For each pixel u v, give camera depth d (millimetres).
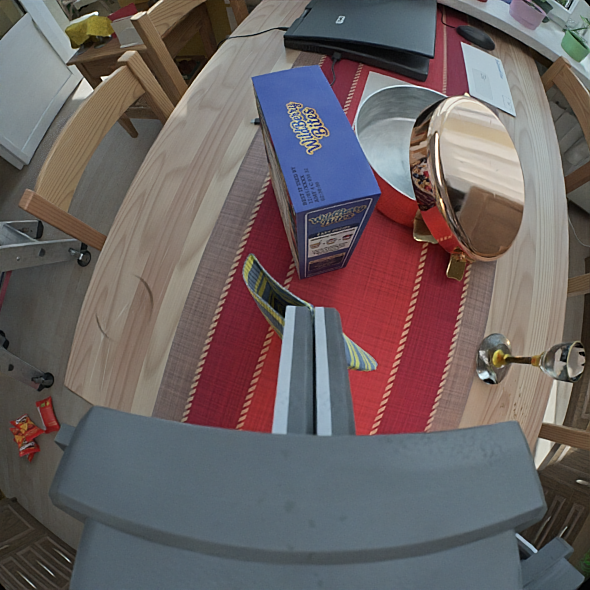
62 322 1171
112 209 1251
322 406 71
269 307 138
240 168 426
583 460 696
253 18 502
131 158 1295
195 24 821
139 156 1294
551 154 423
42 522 979
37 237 1221
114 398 378
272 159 264
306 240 256
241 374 379
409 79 452
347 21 425
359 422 363
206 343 386
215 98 456
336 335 97
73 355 391
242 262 402
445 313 382
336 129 209
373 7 430
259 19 500
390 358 375
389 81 451
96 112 391
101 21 594
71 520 994
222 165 430
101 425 50
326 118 211
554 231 396
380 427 361
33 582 474
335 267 381
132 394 379
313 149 206
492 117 311
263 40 483
